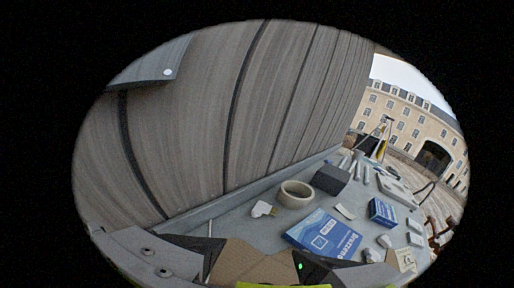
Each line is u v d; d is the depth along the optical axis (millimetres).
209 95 106
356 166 725
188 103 97
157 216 142
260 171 306
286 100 203
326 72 222
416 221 320
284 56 116
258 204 289
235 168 228
